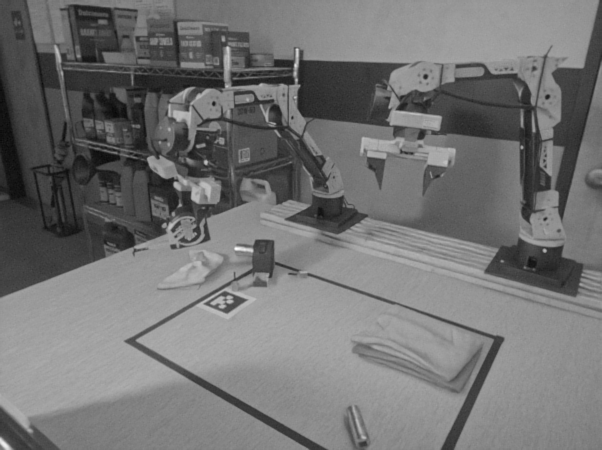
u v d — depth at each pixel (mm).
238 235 1328
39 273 2892
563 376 766
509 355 818
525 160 975
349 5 1766
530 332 886
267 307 959
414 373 754
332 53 1868
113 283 1047
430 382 748
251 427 653
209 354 808
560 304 969
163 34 1843
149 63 2015
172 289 1025
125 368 770
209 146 909
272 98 1003
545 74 866
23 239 3398
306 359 799
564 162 1474
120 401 697
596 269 1512
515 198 1607
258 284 1038
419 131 860
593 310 936
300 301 984
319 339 855
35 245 3299
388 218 1936
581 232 1507
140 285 1040
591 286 983
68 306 951
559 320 928
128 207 2377
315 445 625
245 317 922
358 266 1148
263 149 1908
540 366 790
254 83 2157
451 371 736
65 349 816
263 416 673
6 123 4062
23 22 3463
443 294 1021
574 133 1435
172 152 865
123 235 2572
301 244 1273
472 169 1667
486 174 1643
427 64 864
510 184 1604
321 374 762
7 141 4115
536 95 881
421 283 1068
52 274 2882
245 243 1274
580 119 1414
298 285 1050
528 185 980
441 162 877
